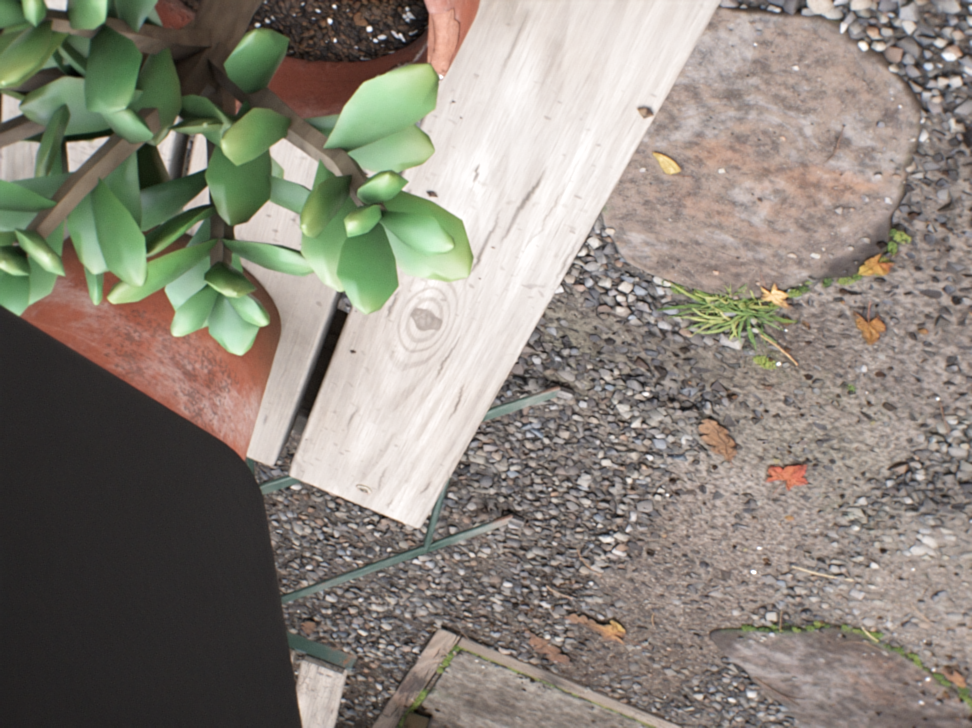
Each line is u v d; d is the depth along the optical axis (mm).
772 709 2755
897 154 1689
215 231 417
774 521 2305
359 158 409
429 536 2428
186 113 413
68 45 405
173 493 91
